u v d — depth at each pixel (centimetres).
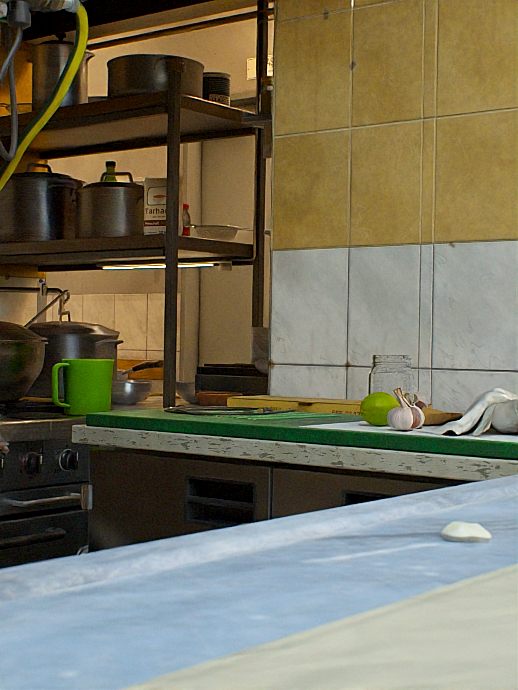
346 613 44.7
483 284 237.0
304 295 264.2
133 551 54.3
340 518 66.0
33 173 365.0
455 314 240.8
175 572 52.1
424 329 245.3
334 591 48.6
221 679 35.4
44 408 290.7
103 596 47.0
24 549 265.3
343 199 258.0
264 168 352.2
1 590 46.3
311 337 263.0
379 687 34.9
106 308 551.5
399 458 176.4
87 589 48.2
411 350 247.2
